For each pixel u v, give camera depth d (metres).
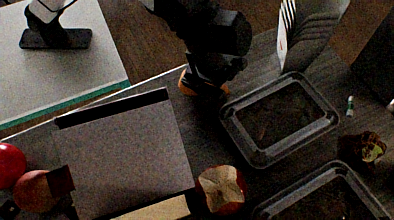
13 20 0.934
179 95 0.744
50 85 0.822
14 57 0.868
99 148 0.496
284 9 0.673
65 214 0.621
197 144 0.685
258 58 0.790
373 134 0.675
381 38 0.651
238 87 0.751
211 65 0.579
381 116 0.707
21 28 0.918
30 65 0.854
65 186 0.491
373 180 0.639
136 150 0.504
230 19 0.479
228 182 0.580
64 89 0.815
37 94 0.810
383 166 0.653
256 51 0.801
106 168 0.498
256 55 0.795
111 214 0.545
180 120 0.713
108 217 0.541
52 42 0.859
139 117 0.503
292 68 0.755
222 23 0.480
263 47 0.806
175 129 0.511
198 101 0.735
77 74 0.837
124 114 0.500
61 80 0.829
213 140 0.688
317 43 0.649
